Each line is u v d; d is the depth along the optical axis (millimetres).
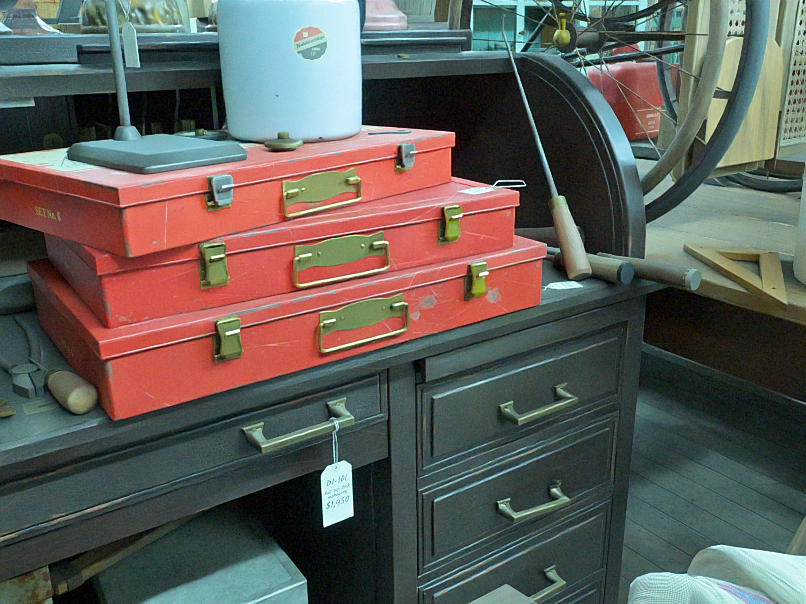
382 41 1023
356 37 822
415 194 846
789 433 2159
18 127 1009
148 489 720
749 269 1069
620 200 1049
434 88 1336
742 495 1875
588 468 1097
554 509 1027
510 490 1013
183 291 673
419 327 814
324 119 808
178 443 722
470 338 869
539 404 1000
